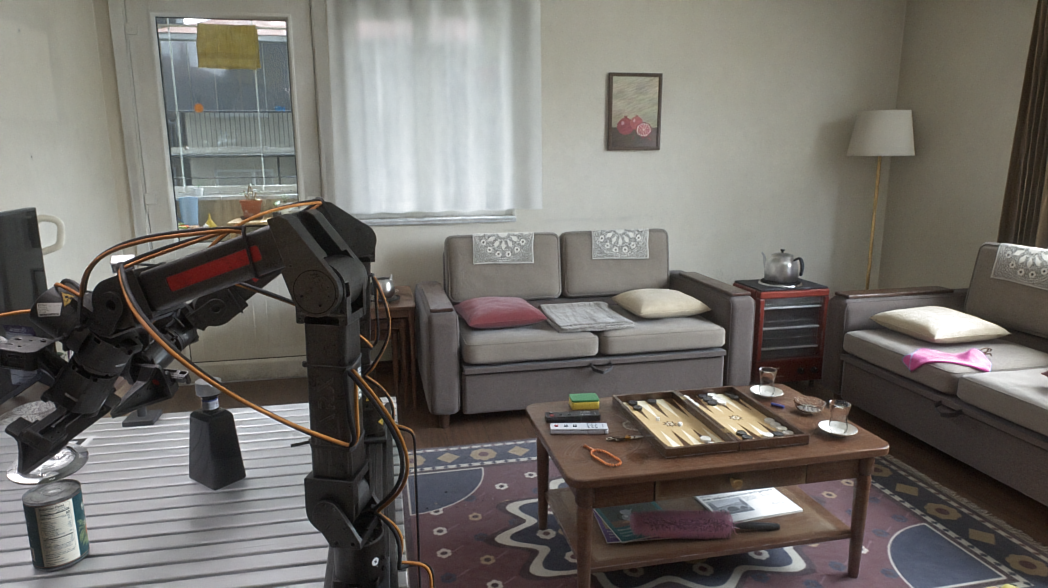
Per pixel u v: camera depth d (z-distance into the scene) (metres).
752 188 4.401
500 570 2.147
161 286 0.768
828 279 4.647
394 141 3.777
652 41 4.083
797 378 3.748
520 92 3.981
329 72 3.748
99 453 1.266
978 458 2.629
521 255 3.832
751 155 4.356
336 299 0.721
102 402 0.843
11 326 2.096
